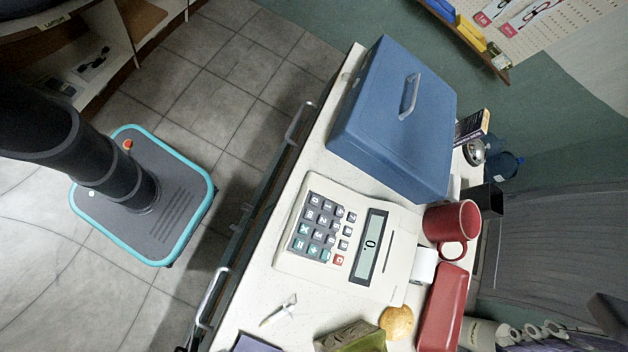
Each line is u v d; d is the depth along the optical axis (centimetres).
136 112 116.8
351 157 42.8
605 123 134.5
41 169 91.7
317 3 153.9
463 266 49.3
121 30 95.6
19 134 26.8
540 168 167.9
